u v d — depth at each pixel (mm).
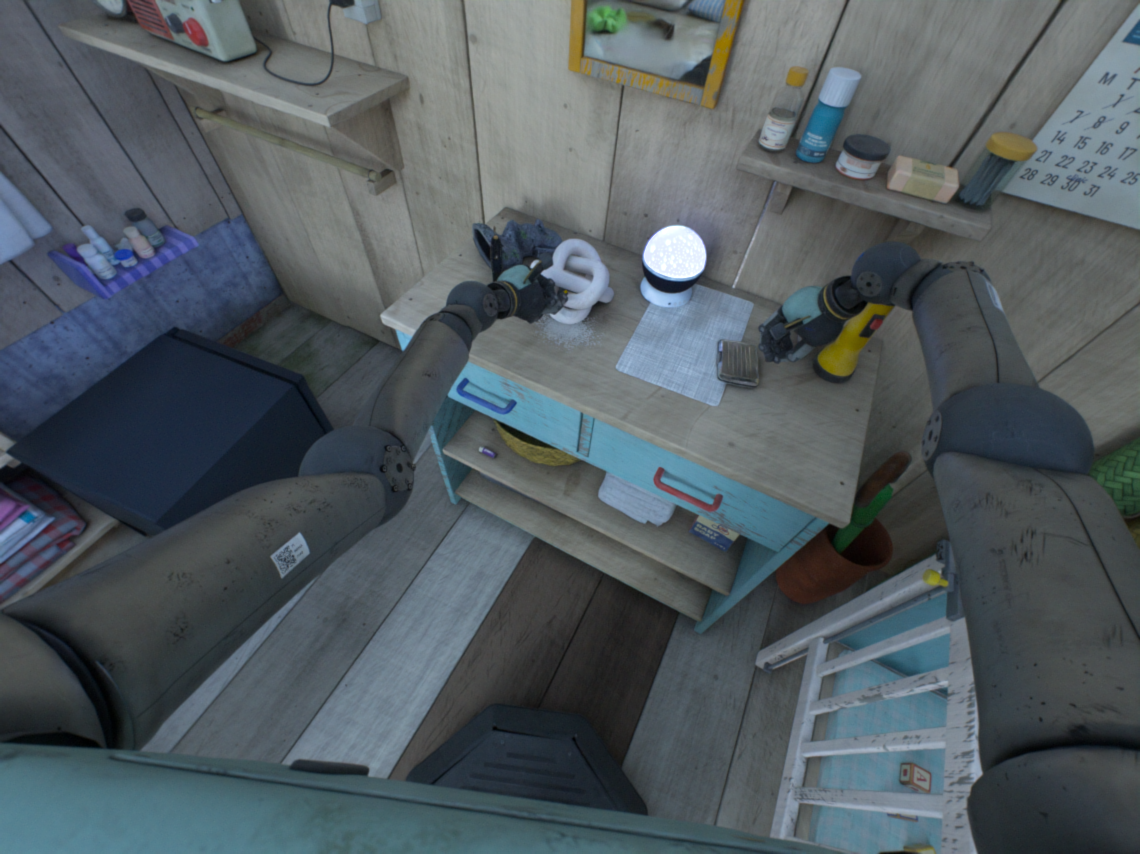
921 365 1024
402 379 535
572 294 943
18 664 191
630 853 105
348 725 1269
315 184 1509
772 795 1237
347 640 1386
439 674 1350
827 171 770
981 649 257
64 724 194
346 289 1864
